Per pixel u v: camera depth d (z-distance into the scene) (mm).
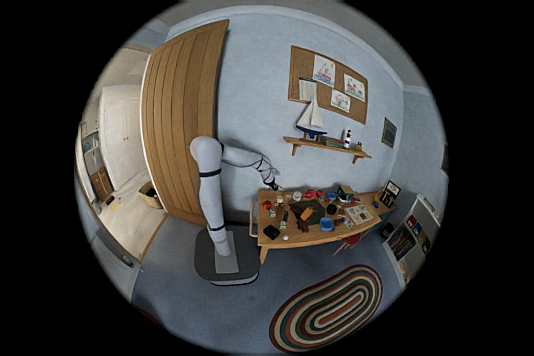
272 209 741
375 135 773
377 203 824
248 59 556
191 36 279
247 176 984
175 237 851
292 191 1014
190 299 325
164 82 453
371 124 727
